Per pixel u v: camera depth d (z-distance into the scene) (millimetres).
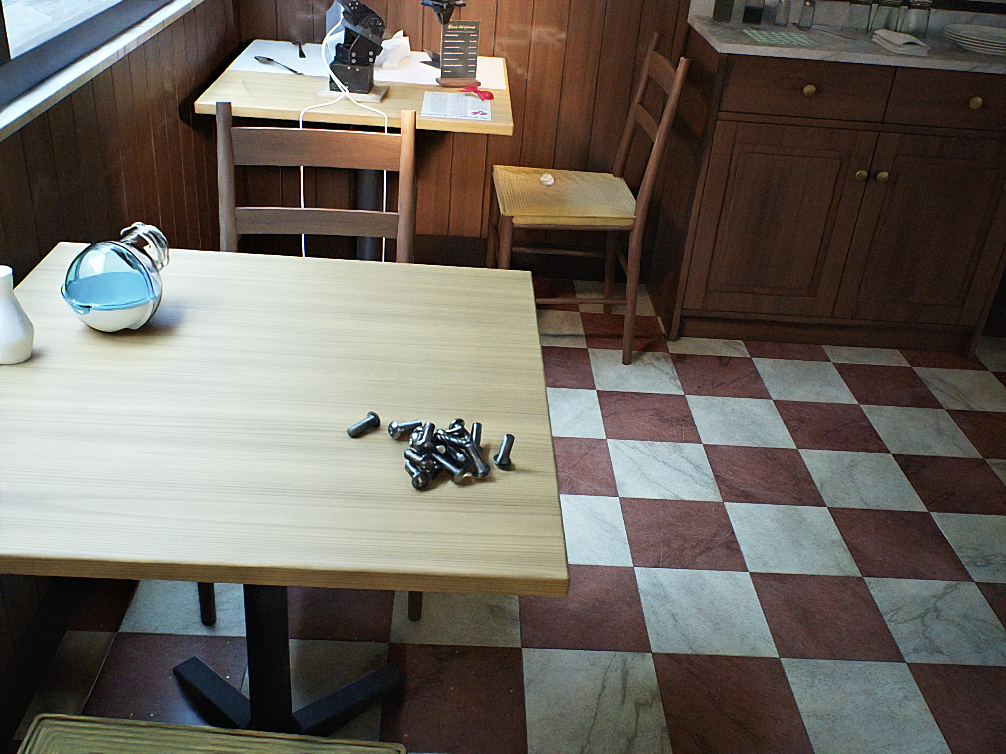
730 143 2802
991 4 3048
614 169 3005
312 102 2413
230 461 1095
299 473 1086
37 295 1406
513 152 3235
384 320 1424
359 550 982
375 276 1554
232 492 1047
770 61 2695
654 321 3222
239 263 1556
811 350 3127
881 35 2813
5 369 1226
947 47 2865
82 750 1090
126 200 2063
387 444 1148
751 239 2949
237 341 1335
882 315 3082
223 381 1242
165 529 986
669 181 3221
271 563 956
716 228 2926
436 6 2526
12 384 1197
